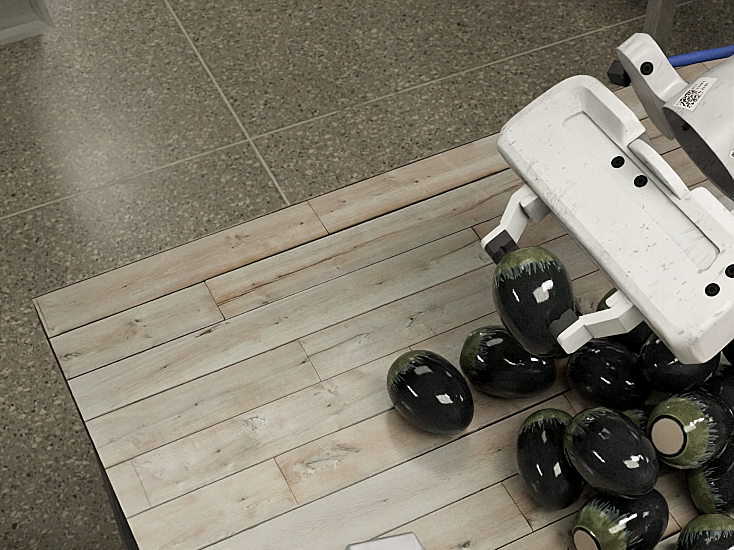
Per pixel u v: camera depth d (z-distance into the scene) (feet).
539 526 2.670
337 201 3.326
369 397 2.901
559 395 2.897
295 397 2.903
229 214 7.511
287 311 3.076
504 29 8.670
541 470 2.612
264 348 3.000
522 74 8.345
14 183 7.713
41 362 6.783
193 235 7.400
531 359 2.789
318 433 2.836
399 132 7.977
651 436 2.523
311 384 2.927
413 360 2.776
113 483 2.753
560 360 2.965
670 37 8.594
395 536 1.307
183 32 8.694
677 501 2.705
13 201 7.608
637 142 2.418
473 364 2.815
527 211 2.548
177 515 2.698
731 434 2.533
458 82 8.298
